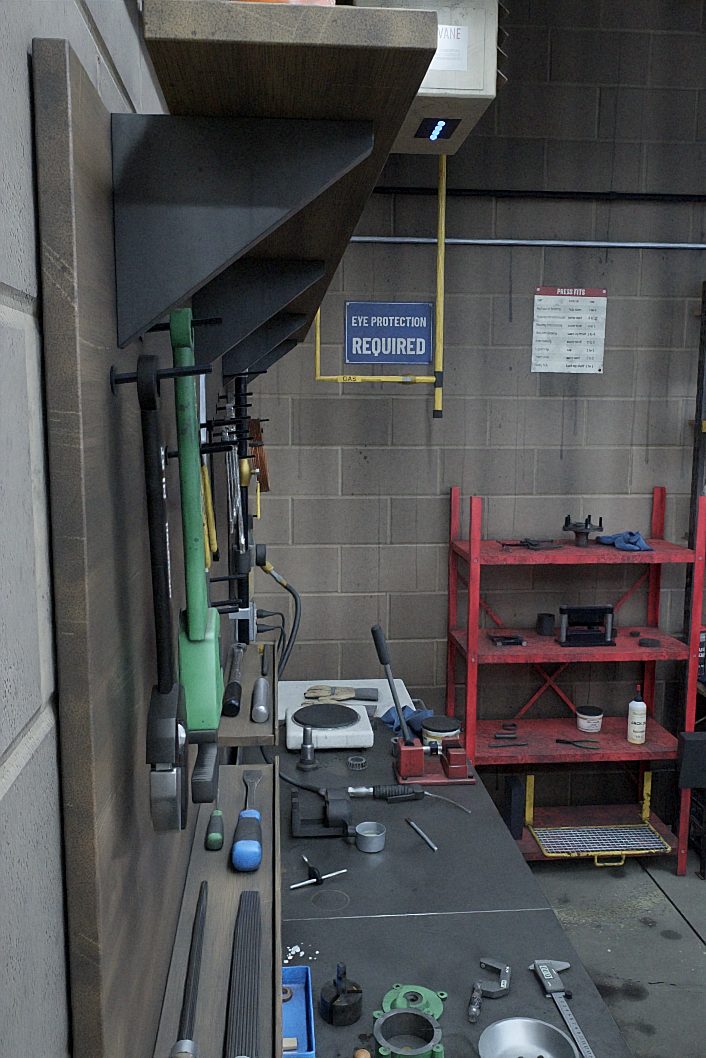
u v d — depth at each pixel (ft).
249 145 1.784
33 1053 1.407
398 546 12.072
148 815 2.213
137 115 1.759
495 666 12.421
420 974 4.884
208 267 1.810
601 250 11.752
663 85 11.532
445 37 8.345
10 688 1.297
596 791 12.809
